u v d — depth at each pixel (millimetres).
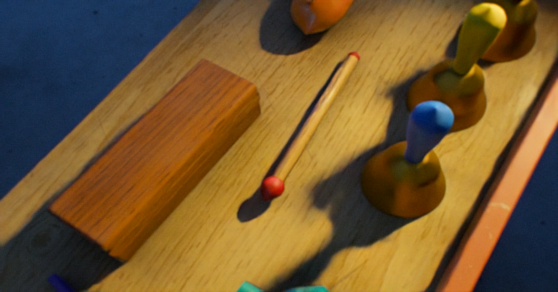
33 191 433
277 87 470
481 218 356
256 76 477
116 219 360
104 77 1566
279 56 487
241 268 389
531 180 1313
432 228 395
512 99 447
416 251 387
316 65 479
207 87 411
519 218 1266
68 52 1624
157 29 1650
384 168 379
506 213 356
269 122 451
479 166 418
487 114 441
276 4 521
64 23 1686
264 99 464
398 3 510
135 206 364
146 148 387
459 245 378
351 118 448
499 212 357
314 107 456
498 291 1185
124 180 374
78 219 362
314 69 477
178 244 401
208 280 386
